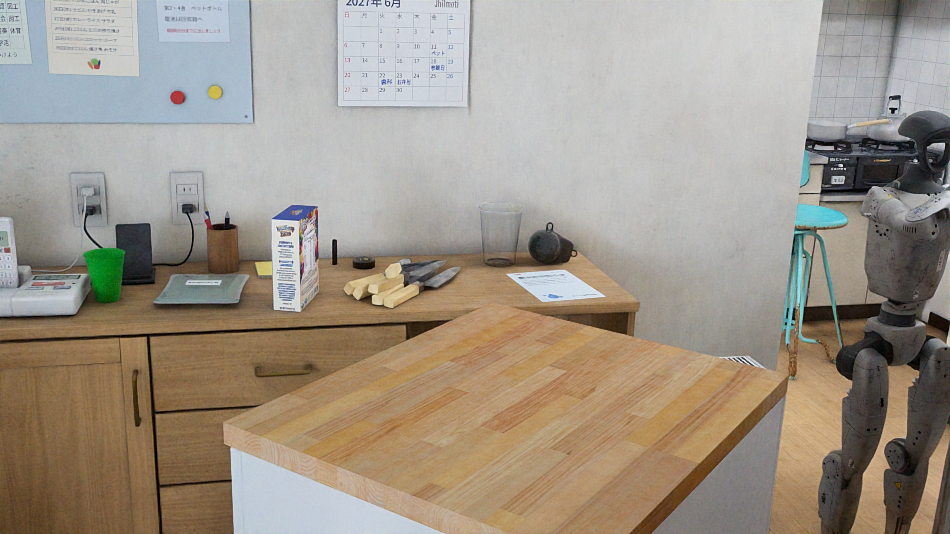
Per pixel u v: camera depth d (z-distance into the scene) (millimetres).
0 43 2176
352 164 2434
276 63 2326
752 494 1714
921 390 2626
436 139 2464
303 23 2315
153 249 2384
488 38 2422
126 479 2072
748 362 2725
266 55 2316
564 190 2579
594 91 2521
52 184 2290
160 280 2256
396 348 1837
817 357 4457
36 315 1983
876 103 5250
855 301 4888
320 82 2361
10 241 2011
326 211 2453
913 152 4849
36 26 2183
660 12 2501
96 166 2301
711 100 2600
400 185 2476
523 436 1496
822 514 2698
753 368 1797
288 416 1538
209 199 2380
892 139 4864
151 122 2295
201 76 2291
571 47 2475
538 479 1368
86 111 2256
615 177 2600
